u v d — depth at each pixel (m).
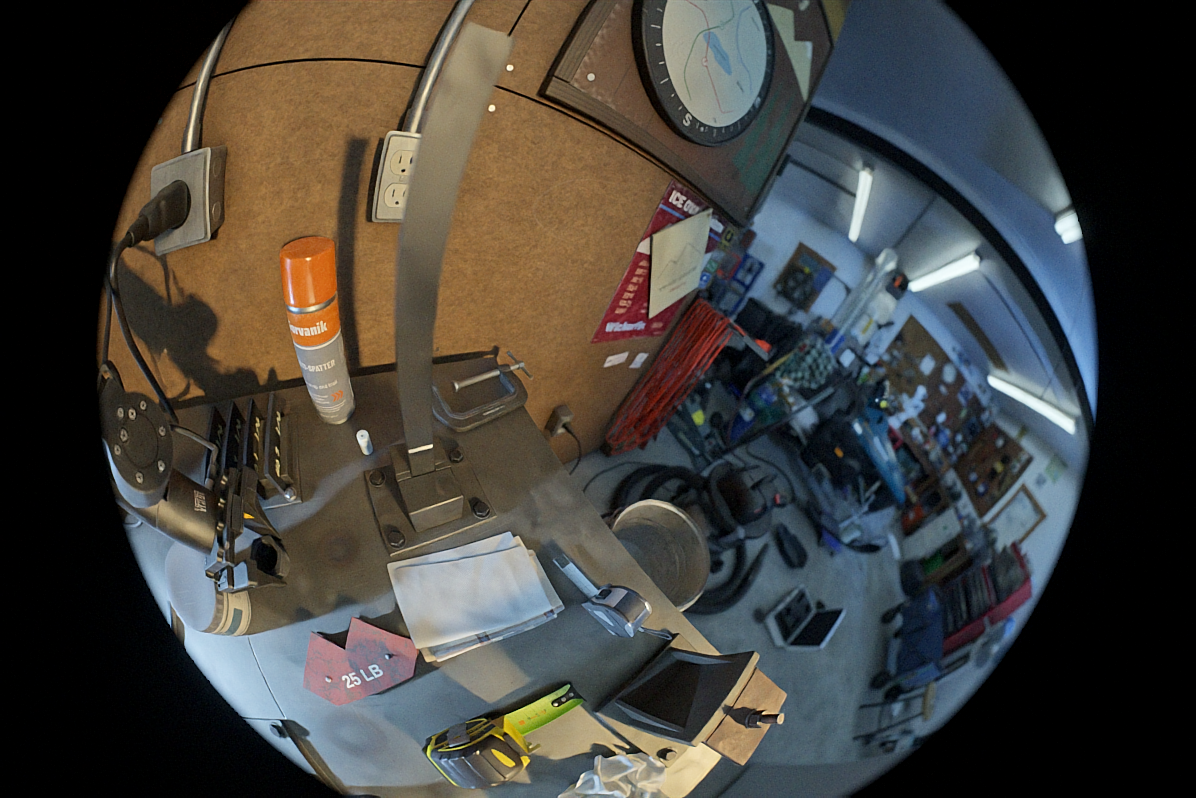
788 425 2.262
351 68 0.106
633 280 0.697
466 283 0.426
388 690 0.088
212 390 0.156
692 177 0.524
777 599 1.071
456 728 0.076
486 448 0.373
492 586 0.230
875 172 1.286
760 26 0.241
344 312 0.307
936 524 1.440
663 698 0.154
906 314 2.821
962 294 1.255
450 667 0.142
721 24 0.232
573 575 0.276
